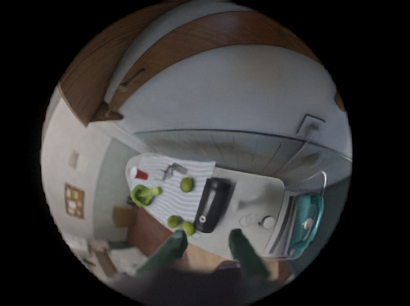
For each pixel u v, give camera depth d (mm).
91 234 662
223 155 555
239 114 240
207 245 287
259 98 164
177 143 625
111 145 1366
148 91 248
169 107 310
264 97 154
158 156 629
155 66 140
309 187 456
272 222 203
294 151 242
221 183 292
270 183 290
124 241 1420
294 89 89
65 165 477
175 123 406
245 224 271
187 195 425
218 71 144
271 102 155
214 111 267
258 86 138
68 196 441
